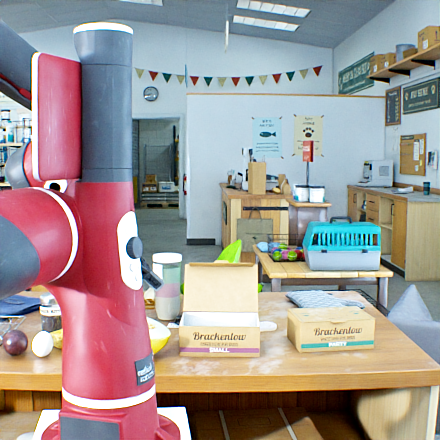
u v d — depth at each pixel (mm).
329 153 9046
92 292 846
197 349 1313
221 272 1473
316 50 12507
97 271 841
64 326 873
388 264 7269
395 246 6845
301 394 1949
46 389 1198
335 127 9006
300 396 1950
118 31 815
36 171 754
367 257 3878
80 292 851
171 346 1386
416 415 1323
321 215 4529
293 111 8962
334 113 8982
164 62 12445
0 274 694
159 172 17617
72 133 811
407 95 7927
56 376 1195
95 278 842
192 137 8961
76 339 845
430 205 6421
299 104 8953
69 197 863
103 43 809
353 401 1897
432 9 6957
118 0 10691
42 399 1926
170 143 17534
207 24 11885
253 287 1453
